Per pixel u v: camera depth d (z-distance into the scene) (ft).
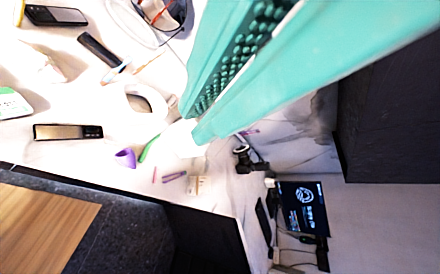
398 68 0.865
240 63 0.183
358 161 1.880
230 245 3.480
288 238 4.764
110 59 1.371
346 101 1.933
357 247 3.892
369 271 3.593
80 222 1.177
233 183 3.062
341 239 4.123
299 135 3.481
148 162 1.586
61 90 1.102
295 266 4.336
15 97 0.887
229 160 3.070
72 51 1.192
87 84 1.241
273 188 5.552
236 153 3.023
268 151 4.432
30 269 0.951
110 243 3.578
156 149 1.690
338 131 2.885
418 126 1.223
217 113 0.188
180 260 4.534
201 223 3.831
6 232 0.900
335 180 4.900
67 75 1.144
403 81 0.925
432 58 0.796
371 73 0.920
